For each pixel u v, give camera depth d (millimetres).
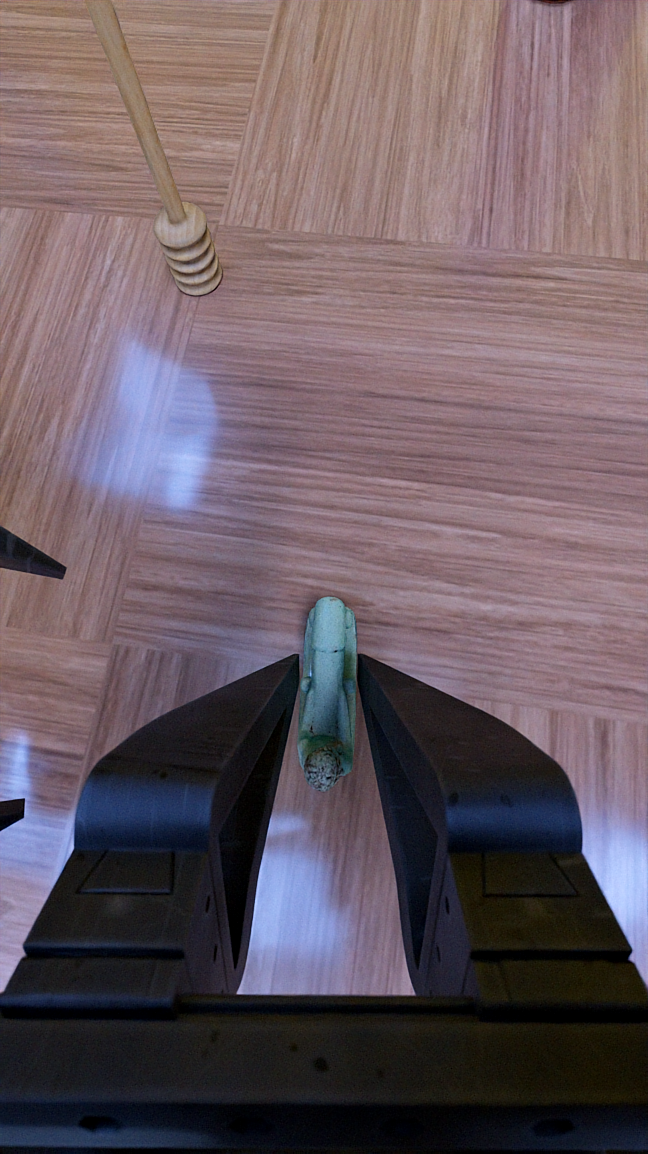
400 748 91
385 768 110
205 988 65
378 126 215
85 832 65
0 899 145
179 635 162
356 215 203
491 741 78
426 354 185
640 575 161
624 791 145
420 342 187
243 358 188
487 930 56
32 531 174
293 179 210
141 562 169
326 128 216
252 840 97
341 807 147
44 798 151
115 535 172
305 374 185
